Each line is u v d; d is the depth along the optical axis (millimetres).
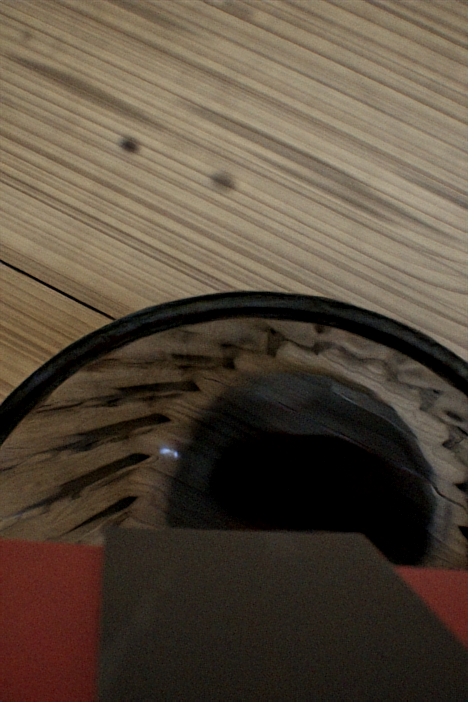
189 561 51
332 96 203
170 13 206
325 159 203
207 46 205
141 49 206
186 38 205
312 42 203
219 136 205
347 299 202
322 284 202
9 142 208
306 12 203
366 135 202
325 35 203
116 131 206
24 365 208
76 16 207
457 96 200
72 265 207
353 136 202
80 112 207
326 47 203
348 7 202
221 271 204
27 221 208
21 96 208
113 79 207
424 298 201
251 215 204
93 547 55
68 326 207
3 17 209
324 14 203
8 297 208
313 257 203
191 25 205
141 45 206
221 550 53
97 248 207
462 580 53
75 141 207
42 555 53
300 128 203
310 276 203
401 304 201
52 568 51
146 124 206
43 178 208
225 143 204
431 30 201
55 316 207
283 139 203
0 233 208
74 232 207
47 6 208
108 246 206
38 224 208
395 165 201
